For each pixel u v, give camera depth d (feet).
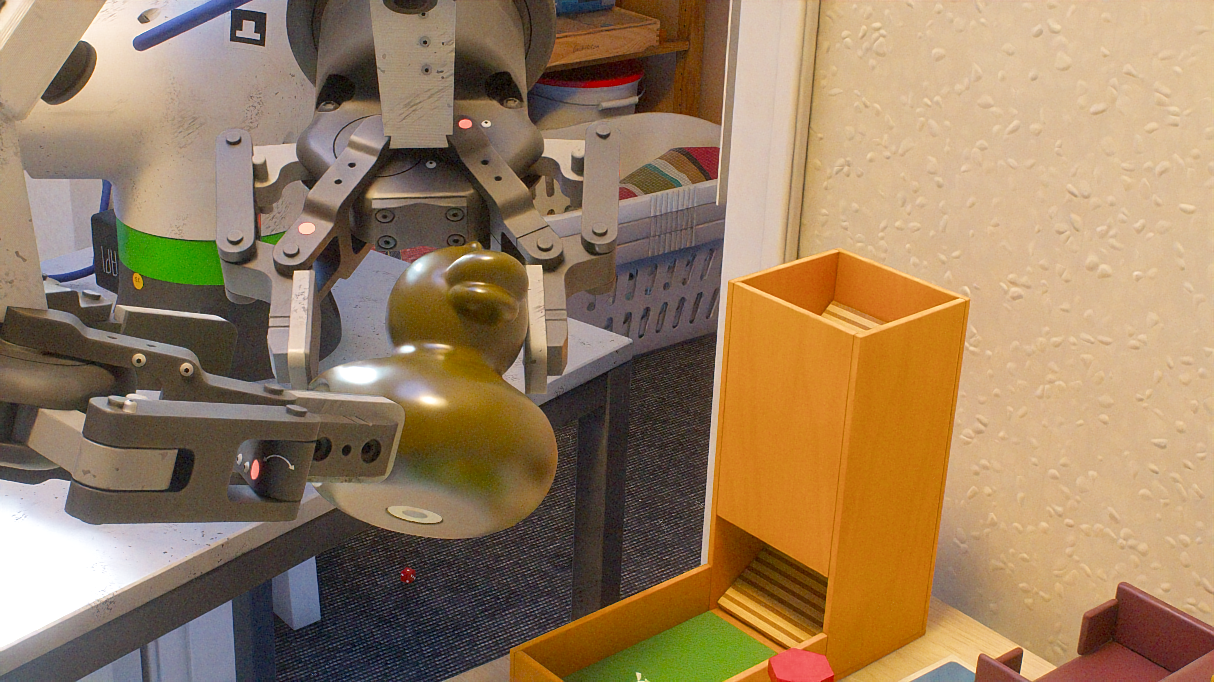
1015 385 2.912
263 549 3.157
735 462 2.810
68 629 2.826
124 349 1.296
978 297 2.933
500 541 7.938
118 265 3.903
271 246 1.807
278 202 3.583
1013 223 2.838
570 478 8.528
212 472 1.230
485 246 1.906
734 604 2.940
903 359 2.623
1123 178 2.651
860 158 3.076
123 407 1.170
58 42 1.229
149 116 3.432
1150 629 2.573
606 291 1.861
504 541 7.939
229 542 3.073
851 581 2.731
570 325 4.015
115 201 3.643
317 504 3.235
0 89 1.208
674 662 2.804
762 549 2.995
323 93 1.950
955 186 2.917
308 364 1.693
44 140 3.441
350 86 1.960
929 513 2.819
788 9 3.055
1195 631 2.510
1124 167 2.645
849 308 2.866
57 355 1.293
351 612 7.340
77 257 4.283
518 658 2.653
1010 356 2.906
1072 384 2.817
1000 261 2.877
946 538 3.120
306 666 6.962
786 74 3.095
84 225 5.651
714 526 2.890
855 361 2.550
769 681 2.671
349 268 1.882
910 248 3.030
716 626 2.907
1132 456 2.755
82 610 2.840
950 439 2.787
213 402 1.322
